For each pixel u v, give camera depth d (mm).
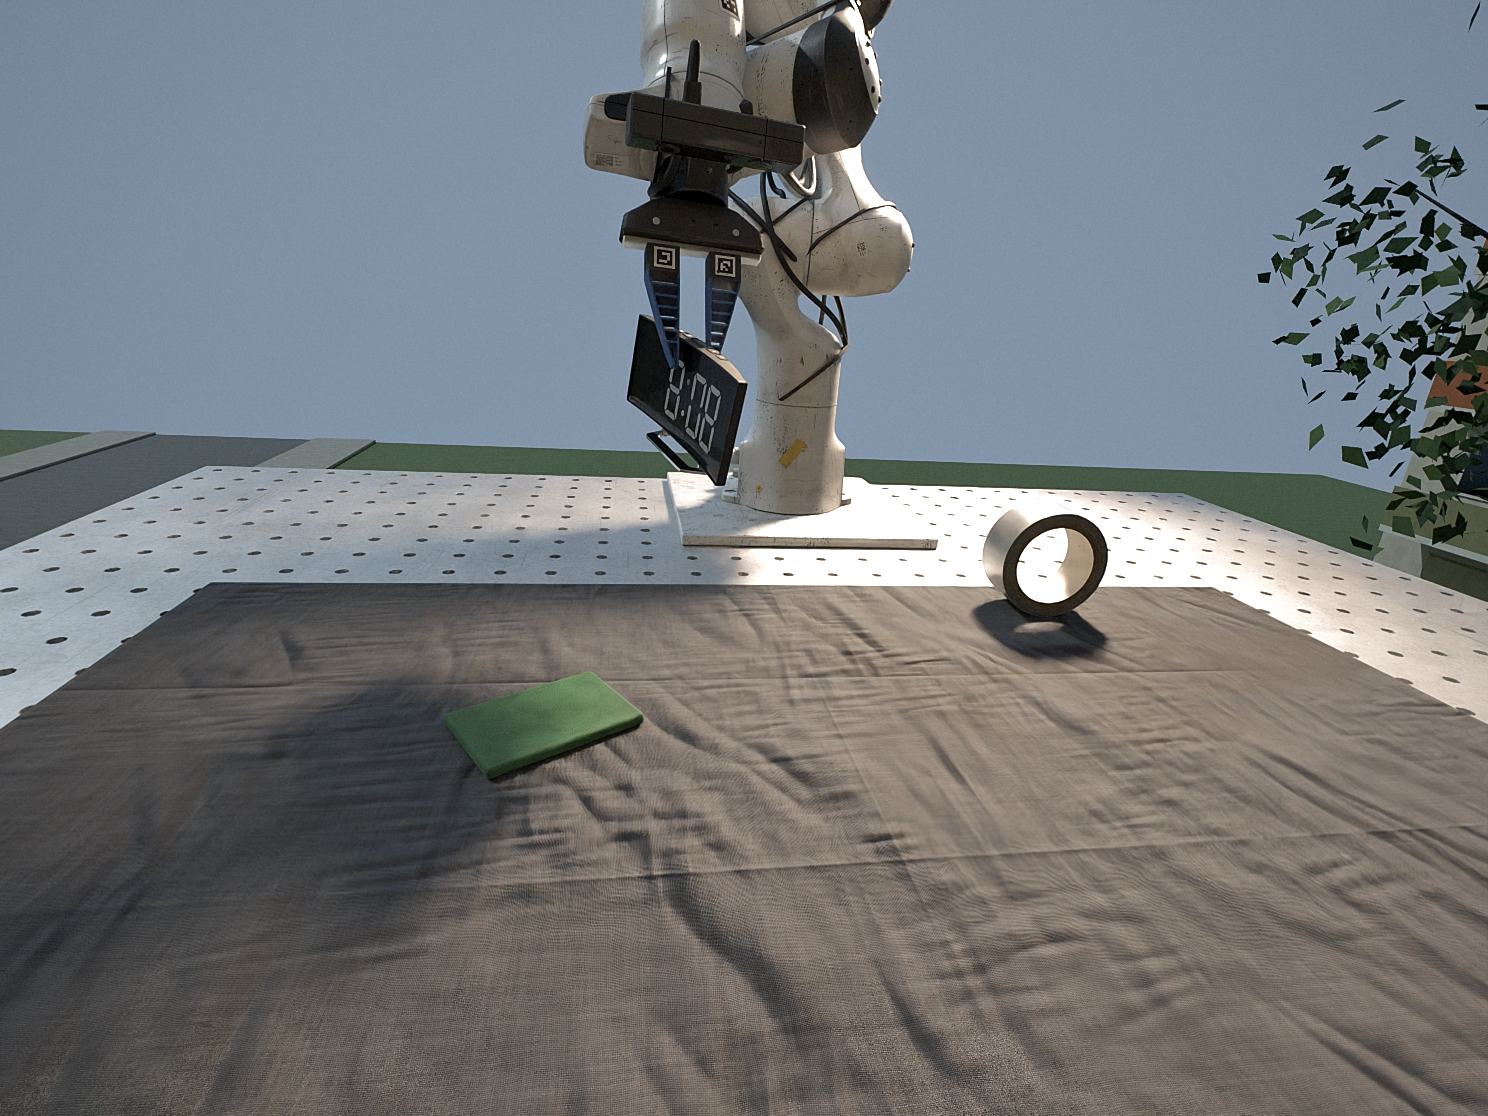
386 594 667
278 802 398
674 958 320
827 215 866
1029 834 413
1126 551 952
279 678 518
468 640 592
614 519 938
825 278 891
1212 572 892
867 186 887
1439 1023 315
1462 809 463
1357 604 817
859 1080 275
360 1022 284
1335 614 782
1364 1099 281
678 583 743
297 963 306
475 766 438
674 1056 279
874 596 742
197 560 717
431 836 381
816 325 927
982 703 550
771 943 331
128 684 498
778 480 957
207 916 325
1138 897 373
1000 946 338
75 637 557
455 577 719
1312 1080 287
